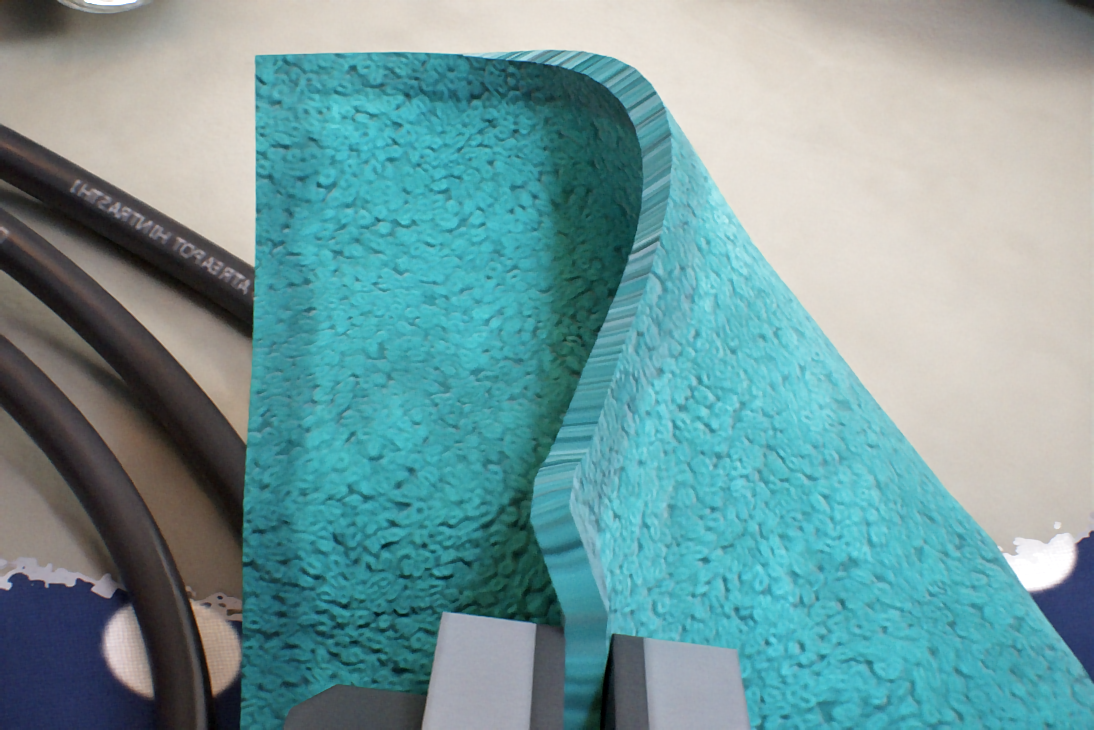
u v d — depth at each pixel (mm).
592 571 150
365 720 144
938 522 177
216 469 221
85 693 209
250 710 186
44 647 212
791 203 254
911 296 247
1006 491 233
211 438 222
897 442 179
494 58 196
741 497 167
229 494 219
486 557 183
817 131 261
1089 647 222
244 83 257
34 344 233
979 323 246
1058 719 172
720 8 271
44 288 230
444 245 194
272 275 193
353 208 196
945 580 174
